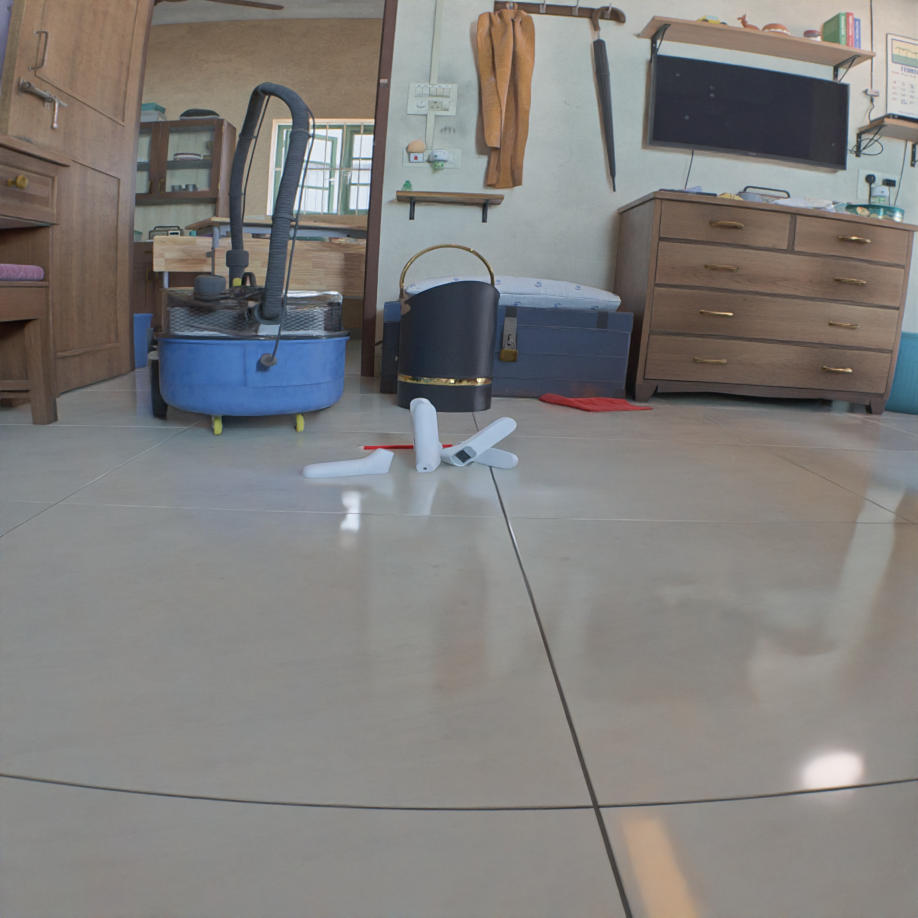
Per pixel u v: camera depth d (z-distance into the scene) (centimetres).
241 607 64.6
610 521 96.0
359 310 469.7
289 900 30.0
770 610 68.0
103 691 48.2
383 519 93.1
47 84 153.1
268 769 41.0
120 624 59.2
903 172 232.4
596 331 207.9
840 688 52.5
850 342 213.4
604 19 209.6
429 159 227.4
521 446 143.1
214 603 65.0
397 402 189.9
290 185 110.7
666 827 36.7
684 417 191.6
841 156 223.2
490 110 213.6
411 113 221.2
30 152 117.0
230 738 44.0
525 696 51.6
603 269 244.6
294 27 395.3
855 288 207.0
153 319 435.4
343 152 438.6
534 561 80.1
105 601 63.5
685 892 31.3
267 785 39.4
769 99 215.3
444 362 177.1
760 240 201.0
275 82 409.7
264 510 94.7
